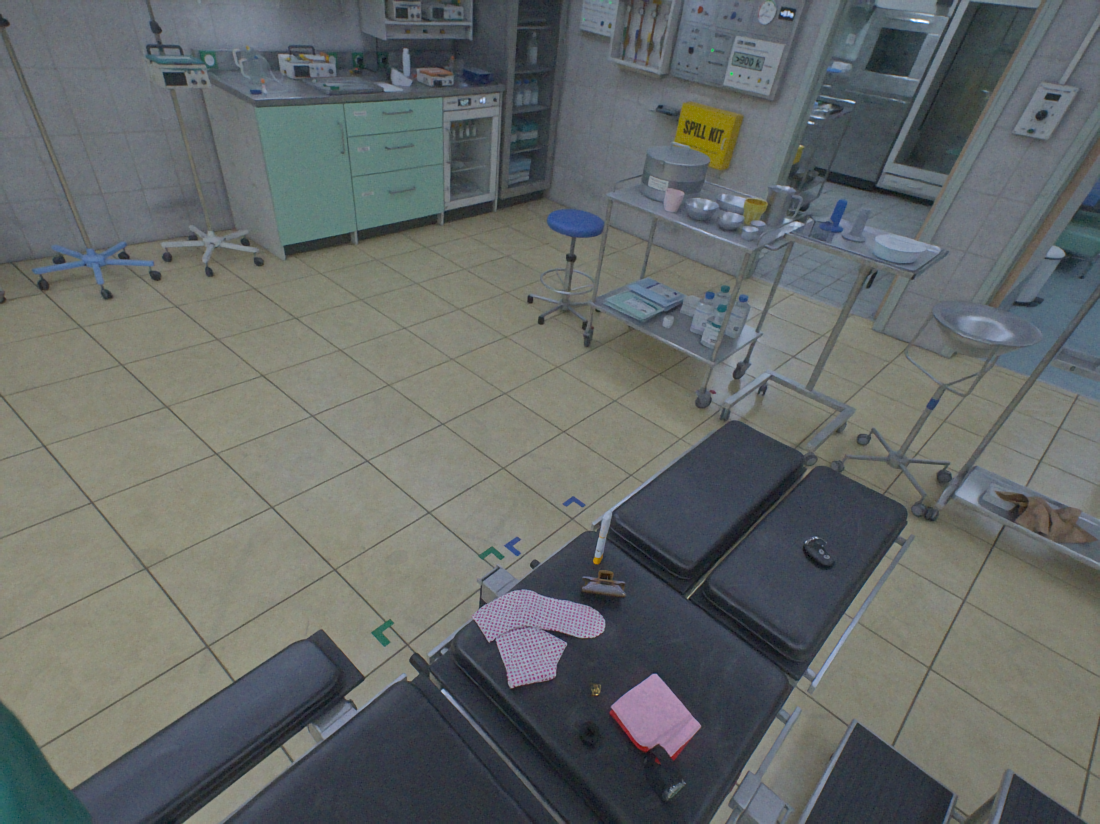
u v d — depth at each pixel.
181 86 3.368
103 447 2.661
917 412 3.565
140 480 2.540
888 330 4.265
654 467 2.940
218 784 0.987
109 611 2.098
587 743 1.035
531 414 3.162
